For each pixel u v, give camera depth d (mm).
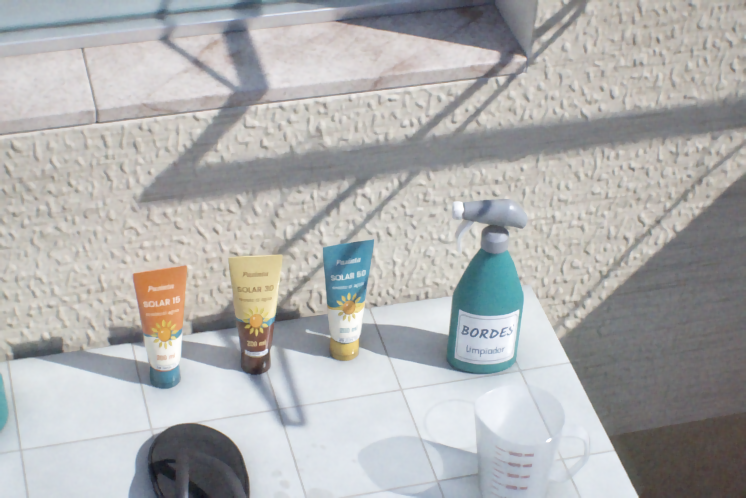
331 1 1980
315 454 1911
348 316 1989
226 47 1927
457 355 2013
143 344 2037
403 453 1919
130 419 1940
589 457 1927
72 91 1846
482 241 1917
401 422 1956
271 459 1902
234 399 1973
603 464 1919
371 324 2084
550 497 1877
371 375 2014
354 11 1979
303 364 2023
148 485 1863
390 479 1887
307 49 1931
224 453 1883
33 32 1901
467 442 1936
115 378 1990
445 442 1935
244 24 1949
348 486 1876
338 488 1873
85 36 1903
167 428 1910
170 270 1890
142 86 1859
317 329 2072
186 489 1792
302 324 2078
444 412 1972
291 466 1895
